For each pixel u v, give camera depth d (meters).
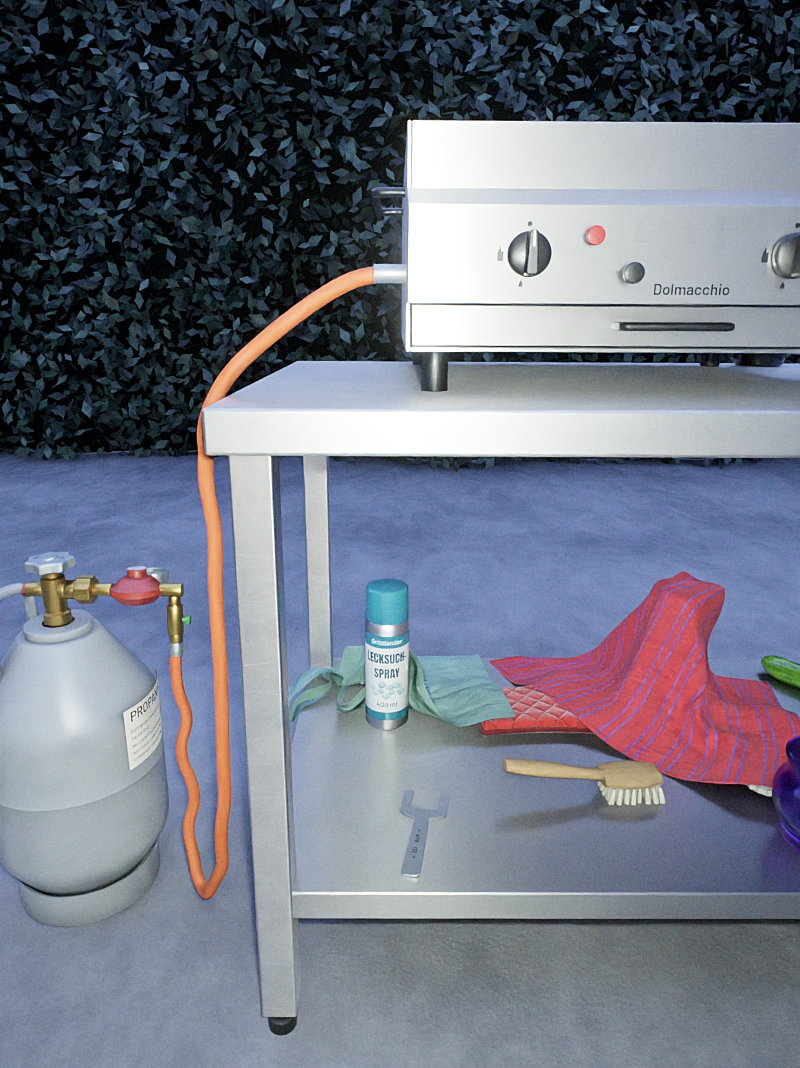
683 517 2.976
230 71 3.359
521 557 2.478
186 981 0.898
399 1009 0.863
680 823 0.884
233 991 0.885
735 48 3.611
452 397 0.680
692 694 1.070
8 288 3.903
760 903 0.781
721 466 3.909
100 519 2.901
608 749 1.034
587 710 1.079
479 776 0.972
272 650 0.692
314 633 1.249
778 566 2.404
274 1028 0.830
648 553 2.527
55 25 3.656
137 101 3.499
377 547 2.575
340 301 3.652
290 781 0.761
